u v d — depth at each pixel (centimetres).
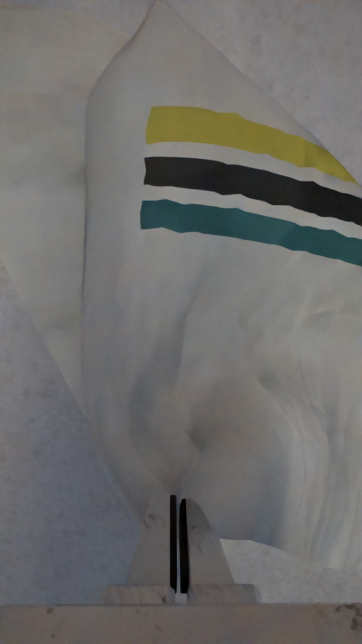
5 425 21.3
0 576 24.0
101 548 24.0
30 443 21.7
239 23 17.0
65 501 22.9
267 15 17.0
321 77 17.8
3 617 6.4
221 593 8.8
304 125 18.3
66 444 21.9
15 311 19.7
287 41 17.3
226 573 9.6
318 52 17.5
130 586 8.9
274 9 17.0
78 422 21.6
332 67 17.8
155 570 9.7
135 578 9.4
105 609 6.6
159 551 10.3
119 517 23.5
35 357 20.4
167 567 9.8
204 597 8.7
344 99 18.2
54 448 21.9
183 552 10.7
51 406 21.2
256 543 24.8
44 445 21.8
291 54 17.5
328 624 6.6
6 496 22.5
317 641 6.3
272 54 17.4
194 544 10.6
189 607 6.7
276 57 17.5
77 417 21.5
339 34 17.4
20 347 20.2
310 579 26.0
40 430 21.5
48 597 24.7
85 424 21.7
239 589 8.9
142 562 9.9
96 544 23.9
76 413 21.4
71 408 21.3
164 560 10.0
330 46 17.5
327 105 18.2
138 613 6.6
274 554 25.2
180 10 16.7
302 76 17.8
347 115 18.4
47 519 23.1
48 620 6.4
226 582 9.4
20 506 22.8
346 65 17.8
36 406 21.1
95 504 23.1
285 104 18.0
